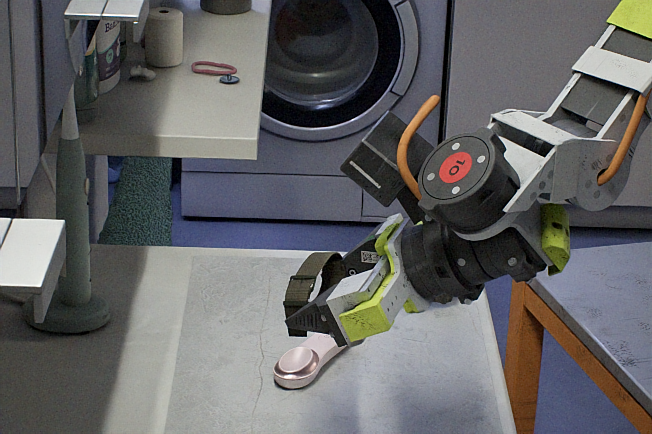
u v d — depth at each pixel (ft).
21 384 4.505
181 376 4.572
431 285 3.933
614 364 4.623
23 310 4.920
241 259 5.305
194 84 6.016
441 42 12.006
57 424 4.315
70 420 4.336
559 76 12.015
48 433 4.271
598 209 3.874
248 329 4.851
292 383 4.500
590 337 4.761
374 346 4.781
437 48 12.024
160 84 6.002
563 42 11.910
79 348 4.710
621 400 4.609
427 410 4.447
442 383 4.590
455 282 3.890
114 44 5.872
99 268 5.212
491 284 11.742
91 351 4.696
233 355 4.697
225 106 5.805
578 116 3.986
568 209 12.613
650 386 4.483
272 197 12.504
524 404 5.400
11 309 4.923
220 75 6.123
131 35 6.549
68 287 4.774
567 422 9.970
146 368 4.615
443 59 12.064
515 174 3.749
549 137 3.753
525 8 11.804
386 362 4.692
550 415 10.041
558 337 4.993
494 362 4.724
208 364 4.642
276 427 4.335
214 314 4.934
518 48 11.926
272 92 12.078
